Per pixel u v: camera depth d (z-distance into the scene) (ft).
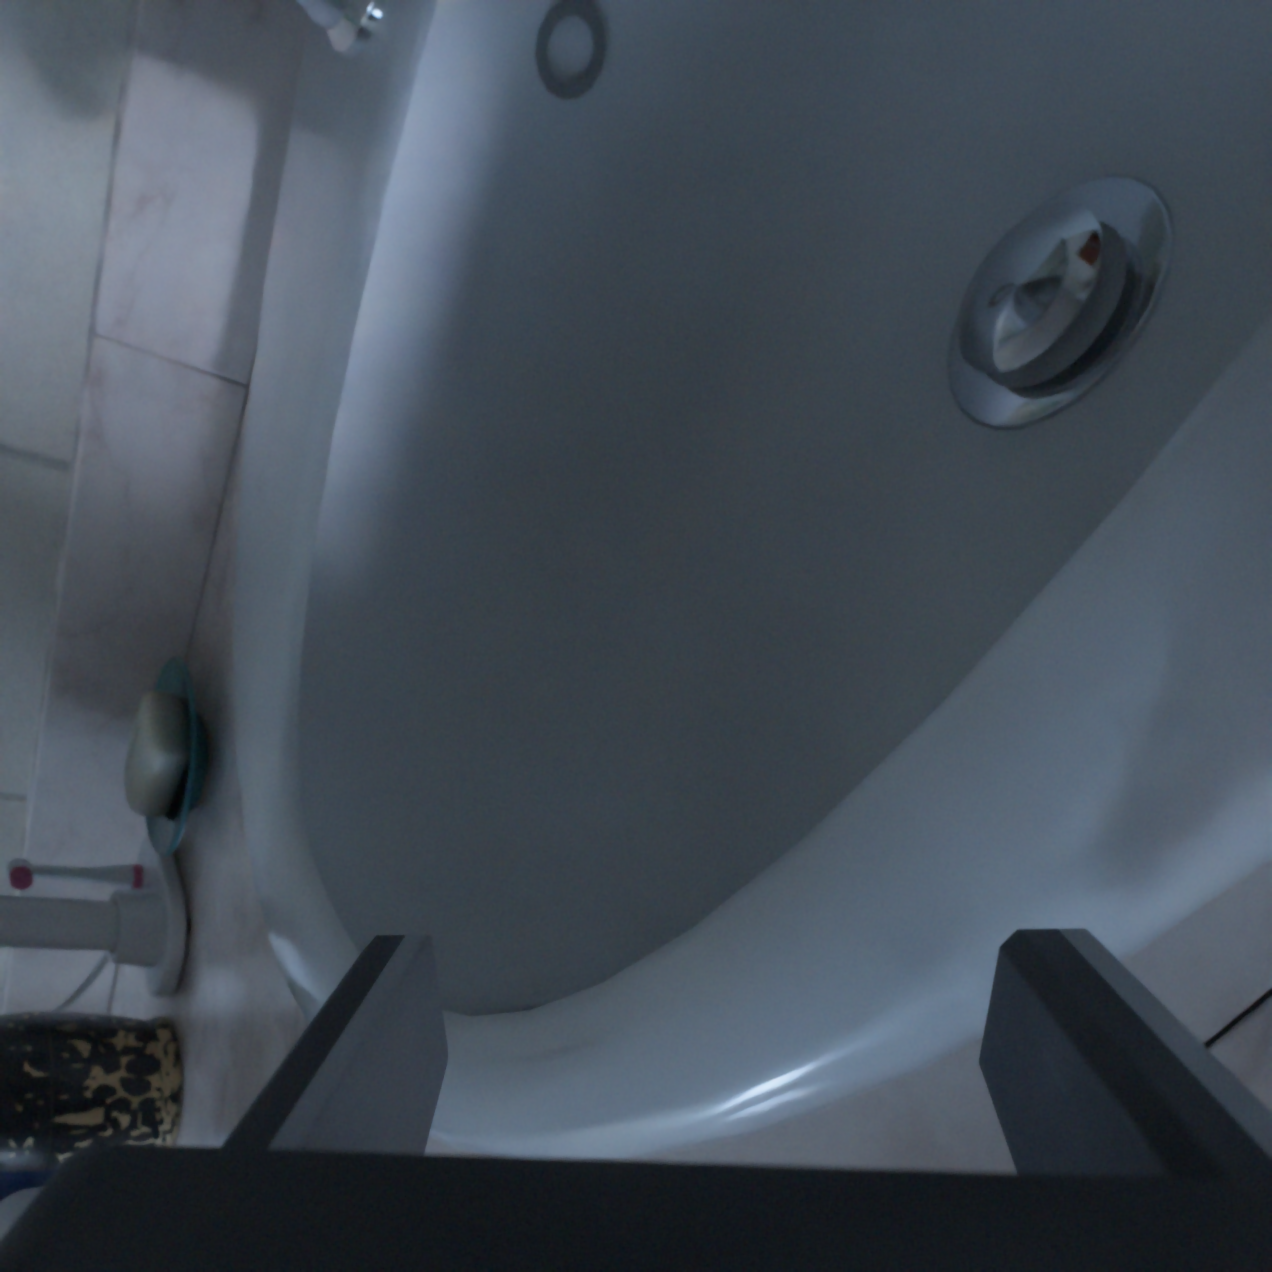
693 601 1.283
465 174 0.996
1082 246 0.856
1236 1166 0.234
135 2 1.219
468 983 0.954
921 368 1.041
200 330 1.467
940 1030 0.465
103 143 1.331
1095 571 0.391
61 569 1.640
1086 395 0.898
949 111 1.003
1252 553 0.344
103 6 1.240
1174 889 0.386
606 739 1.324
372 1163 0.207
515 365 1.124
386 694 1.212
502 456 1.173
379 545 1.163
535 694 1.295
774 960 0.523
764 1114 0.557
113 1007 2.330
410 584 1.194
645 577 1.292
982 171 0.984
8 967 2.186
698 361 1.180
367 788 1.191
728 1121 0.573
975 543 0.985
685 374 1.186
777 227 1.105
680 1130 0.603
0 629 1.727
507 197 1.021
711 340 1.169
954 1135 0.511
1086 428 0.897
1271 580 0.339
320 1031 0.339
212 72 1.272
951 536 1.008
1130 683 0.377
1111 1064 0.285
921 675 1.029
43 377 1.491
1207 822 0.365
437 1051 0.428
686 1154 0.680
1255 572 0.343
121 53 1.276
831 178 1.076
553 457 1.195
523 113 0.978
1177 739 0.363
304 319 1.139
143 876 1.913
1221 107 0.810
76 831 1.997
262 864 1.226
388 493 1.142
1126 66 0.873
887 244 1.066
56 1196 0.209
